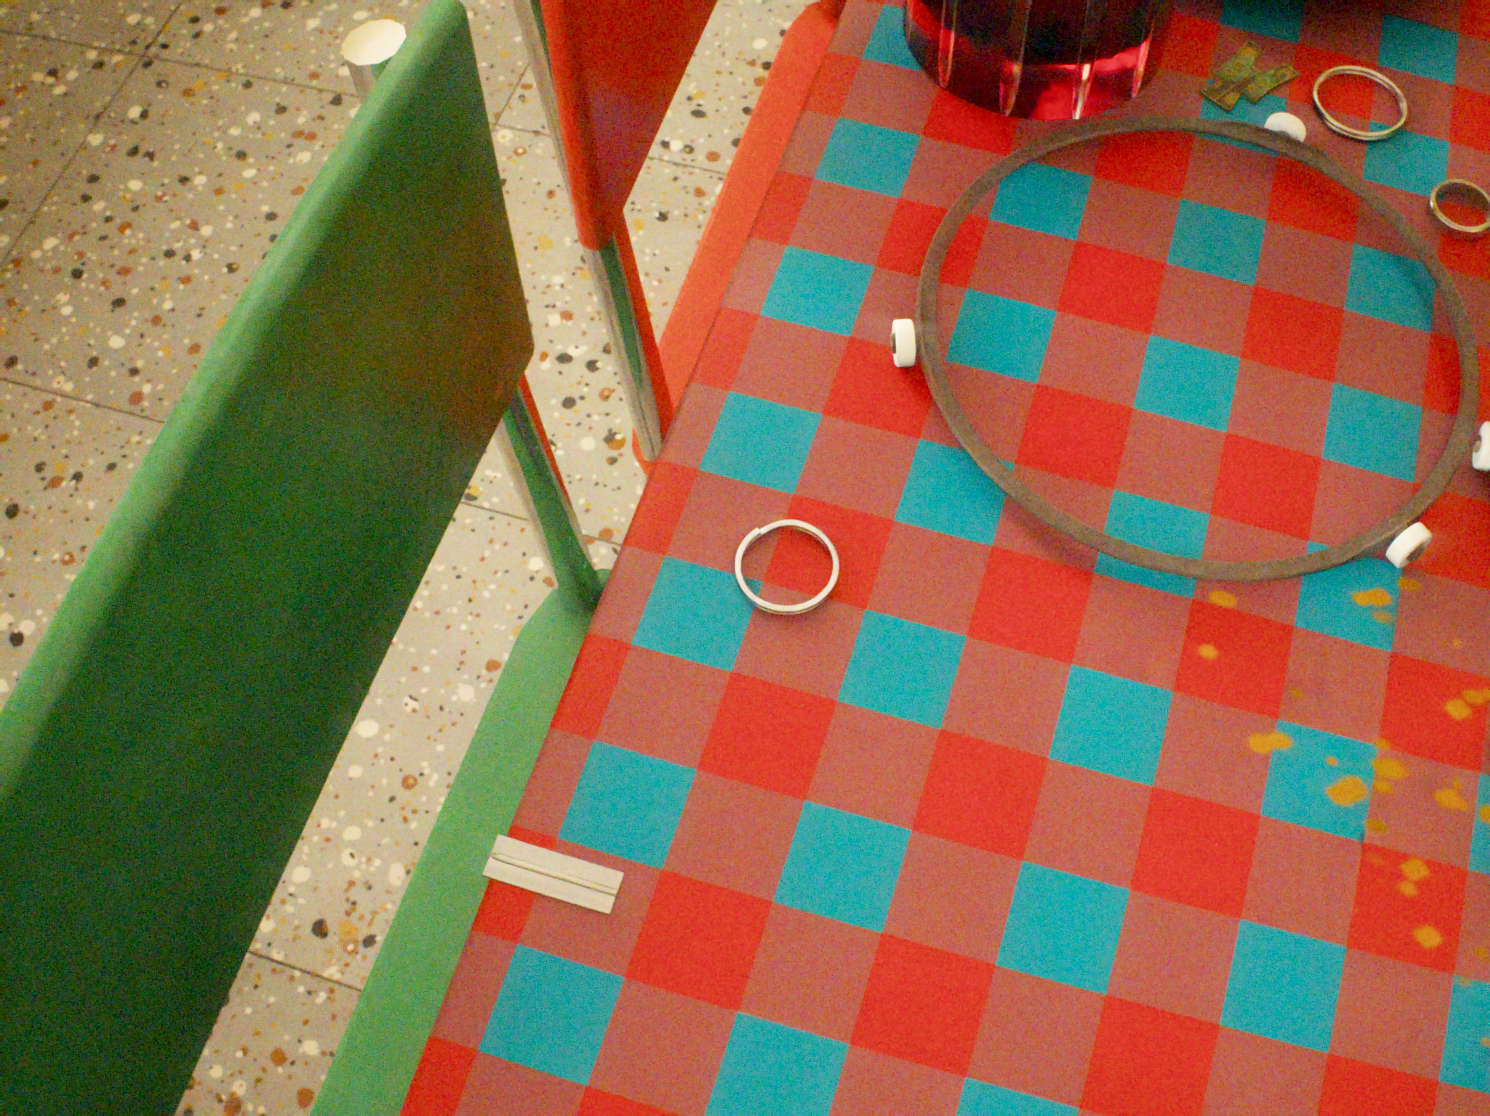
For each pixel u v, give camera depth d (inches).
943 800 17.79
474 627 51.84
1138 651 18.66
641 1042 16.50
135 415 55.49
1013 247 21.39
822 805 17.74
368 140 19.14
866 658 18.57
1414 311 21.05
